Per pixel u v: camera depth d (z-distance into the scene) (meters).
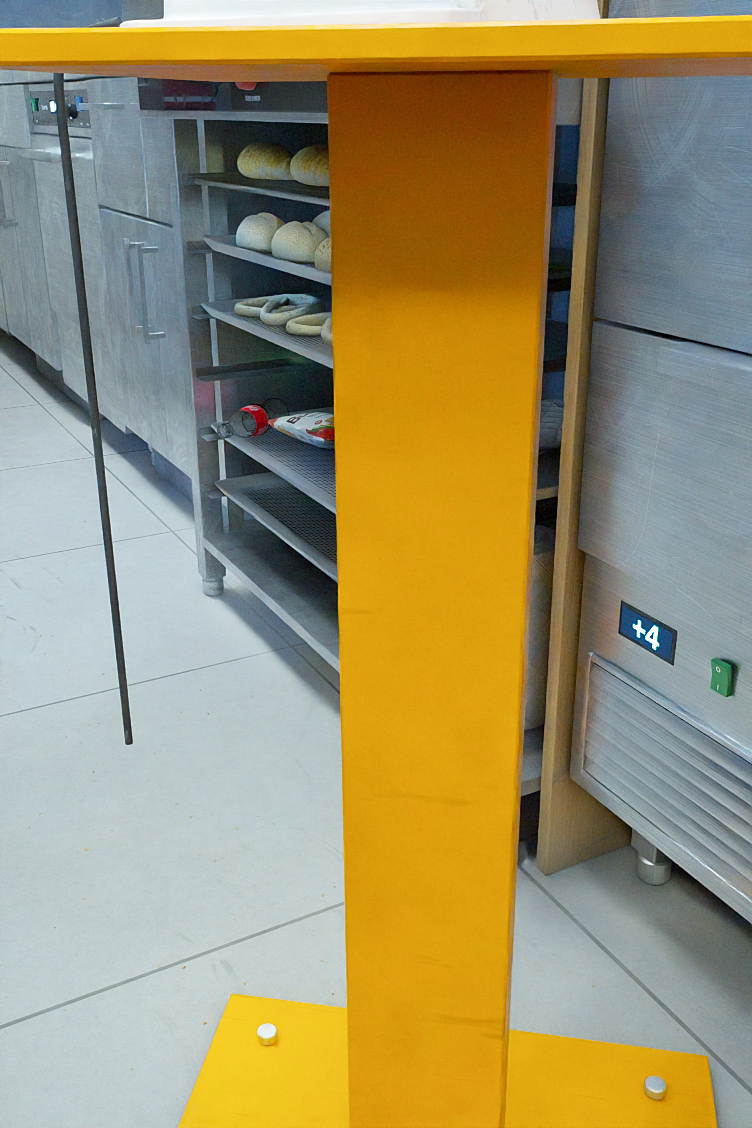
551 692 1.183
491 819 0.632
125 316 2.375
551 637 1.163
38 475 2.643
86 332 0.619
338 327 0.540
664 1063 1.004
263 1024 1.035
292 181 1.624
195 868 1.281
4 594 2.001
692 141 0.872
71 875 1.271
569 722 1.197
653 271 0.936
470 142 0.498
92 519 2.361
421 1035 0.702
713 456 0.914
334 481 1.621
